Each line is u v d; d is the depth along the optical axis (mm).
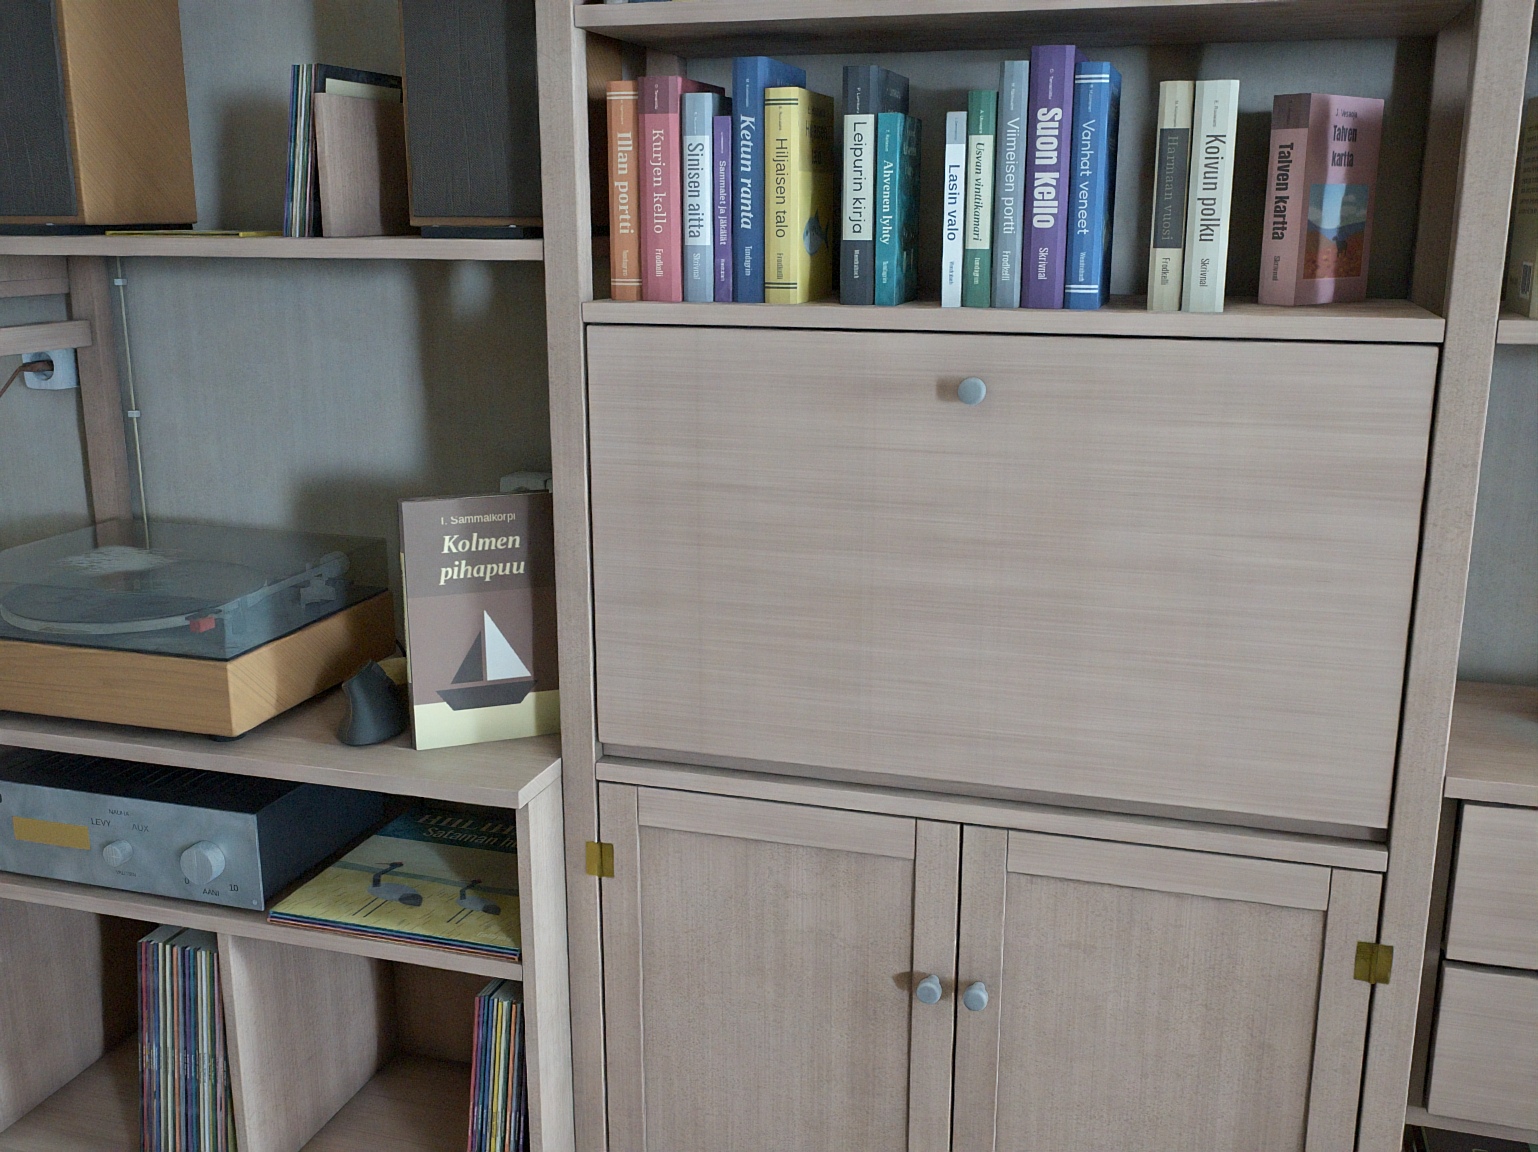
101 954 2078
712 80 1733
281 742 1665
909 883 1538
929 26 1420
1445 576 1313
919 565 1452
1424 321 1271
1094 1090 1531
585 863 1640
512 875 1781
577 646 1581
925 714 1486
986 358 1387
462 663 1637
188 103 1939
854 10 1350
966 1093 1569
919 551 1449
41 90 1687
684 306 1459
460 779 1558
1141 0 1279
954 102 1659
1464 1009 1396
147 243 1623
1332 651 1357
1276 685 1379
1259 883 1426
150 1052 1814
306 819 1791
